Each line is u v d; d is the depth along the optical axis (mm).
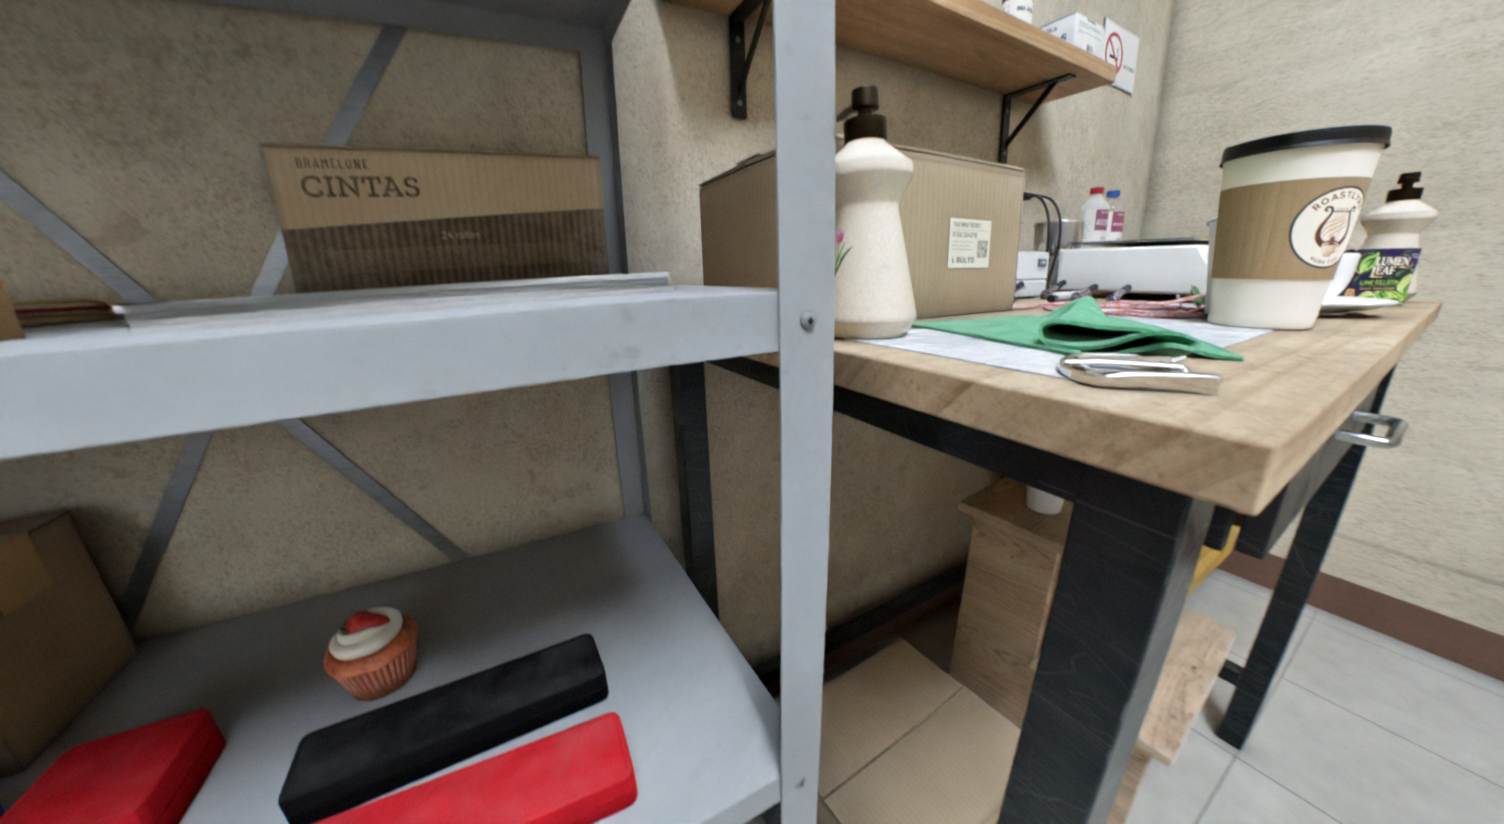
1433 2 812
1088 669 193
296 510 494
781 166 208
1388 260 488
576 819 281
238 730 349
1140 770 623
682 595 523
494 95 501
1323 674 912
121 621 413
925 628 1148
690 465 667
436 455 556
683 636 460
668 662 427
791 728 307
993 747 624
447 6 455
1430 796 673
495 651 440
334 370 147
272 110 412
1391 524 970
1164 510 161
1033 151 988
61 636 355
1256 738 797
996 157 931
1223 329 336
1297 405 151
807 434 252
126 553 427
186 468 437
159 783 273
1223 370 207
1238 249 336
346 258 397
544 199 467
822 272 233
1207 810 692
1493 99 774
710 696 389
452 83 479
